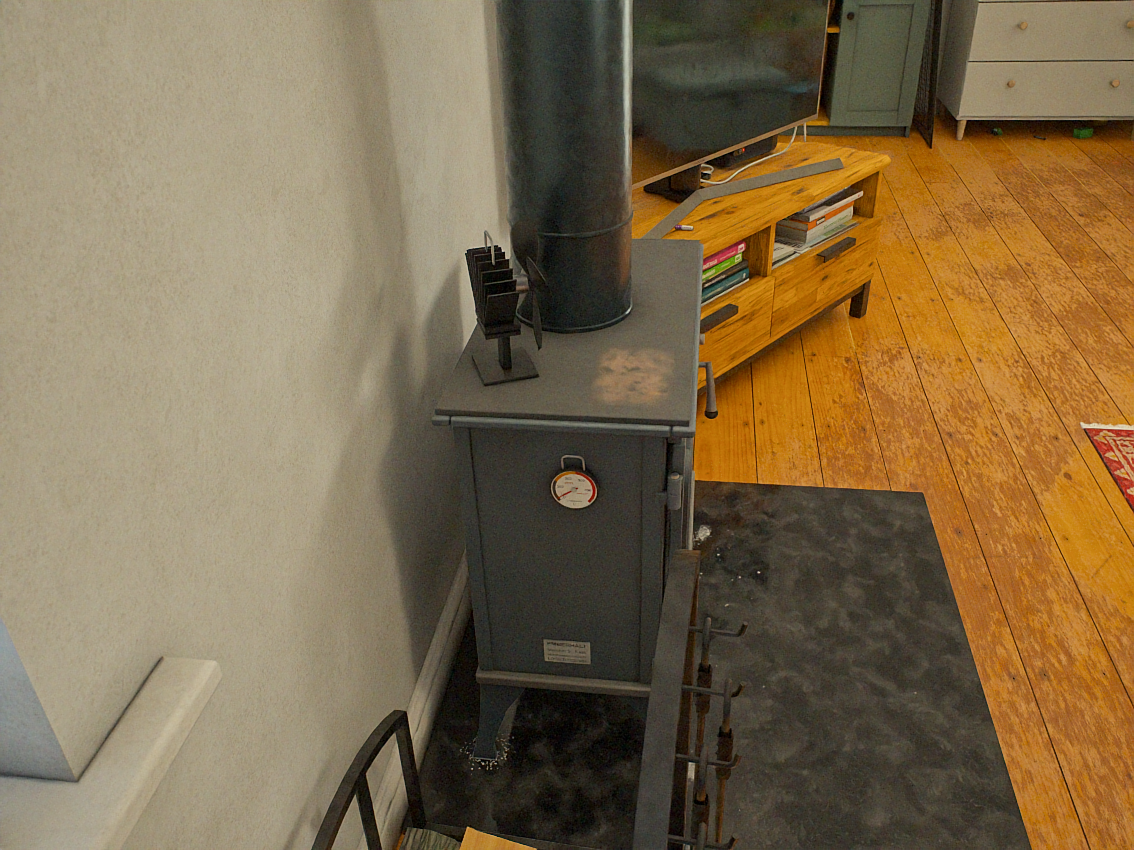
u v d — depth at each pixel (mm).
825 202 2632
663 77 2164
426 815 1468
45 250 632
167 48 763
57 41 635
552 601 1383
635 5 2017
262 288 948
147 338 754
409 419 1457
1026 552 1973
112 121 697
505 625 1422
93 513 696
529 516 1307
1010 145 4442
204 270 836
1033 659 1721
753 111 2472
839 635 1764
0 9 583
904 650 1727
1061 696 1647
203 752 874
